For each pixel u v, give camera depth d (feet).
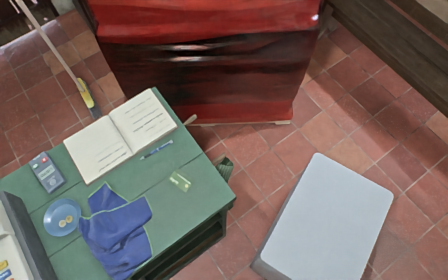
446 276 6.111
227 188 3.802
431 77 6.189
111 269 3.413
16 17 8.209
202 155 3.981
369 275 6.152
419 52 6.440
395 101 7.690
